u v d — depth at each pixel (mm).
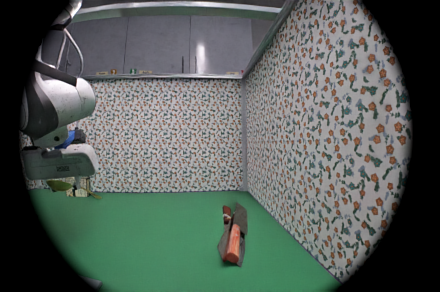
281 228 462
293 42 406
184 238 422
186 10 428
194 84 875
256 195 712
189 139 859
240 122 885
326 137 304
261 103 648
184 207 641
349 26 231
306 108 366
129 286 249
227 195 787
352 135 243
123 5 399
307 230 351
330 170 292
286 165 458
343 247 244
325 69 299
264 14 443
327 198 296
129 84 847
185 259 337
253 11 433
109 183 813
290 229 425
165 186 837
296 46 394
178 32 1286
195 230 465
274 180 535
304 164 375
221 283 269
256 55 641
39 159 358
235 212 512
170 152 847
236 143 878
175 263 323
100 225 465
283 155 476
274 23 470
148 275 283
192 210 612
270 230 454
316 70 326
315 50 324
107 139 824
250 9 427
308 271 281
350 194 243
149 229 464
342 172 263
